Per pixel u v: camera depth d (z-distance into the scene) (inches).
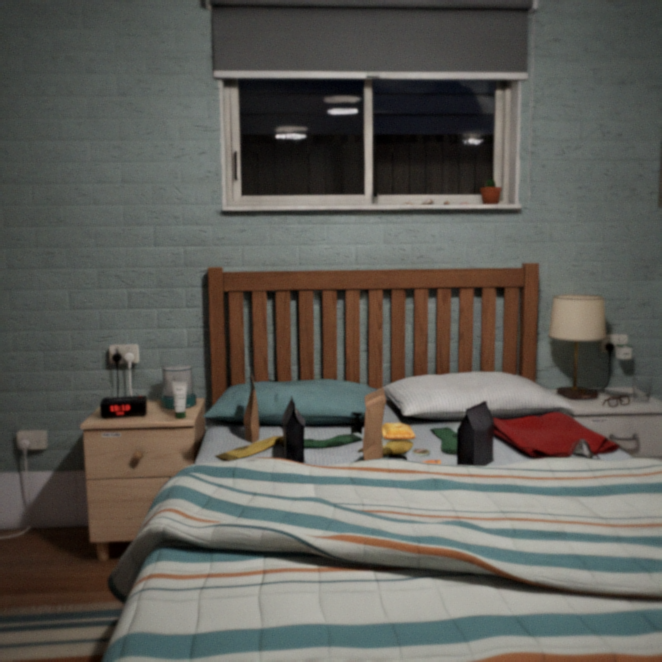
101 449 103.06
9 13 107.88
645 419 108.46
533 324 117.70
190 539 58.84
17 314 114.32
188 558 57.78
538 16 113.57
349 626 47.65
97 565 105.53
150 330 116.22
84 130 111.07
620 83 116.02
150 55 110.22
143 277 114.94
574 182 117.86
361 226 116.30
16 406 116.39
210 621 48.44
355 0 109.09
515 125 116.59
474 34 112.61
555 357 121.83
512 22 112.87
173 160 112.70
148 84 110.79
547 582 51.71
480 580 53.79
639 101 116.66
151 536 59.93
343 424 100.44
